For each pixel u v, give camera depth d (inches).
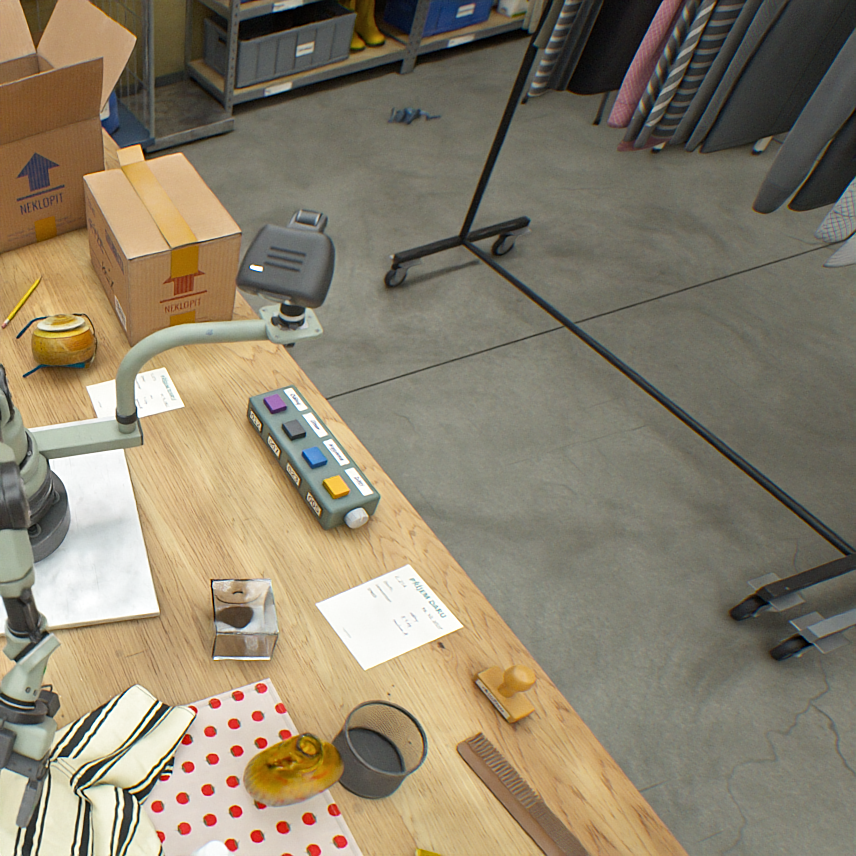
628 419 81.44
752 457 75.84
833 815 54.79
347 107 135.62
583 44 65.06
